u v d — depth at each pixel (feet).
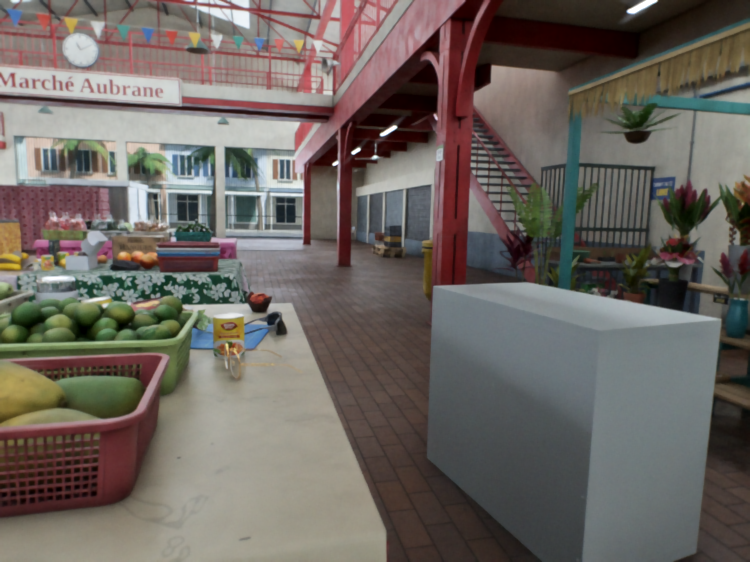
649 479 5.841
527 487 6.358
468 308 7.439
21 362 2.701
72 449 1.954
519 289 8.169
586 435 5.451
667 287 12.253
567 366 5.673
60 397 2.293
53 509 1.989
